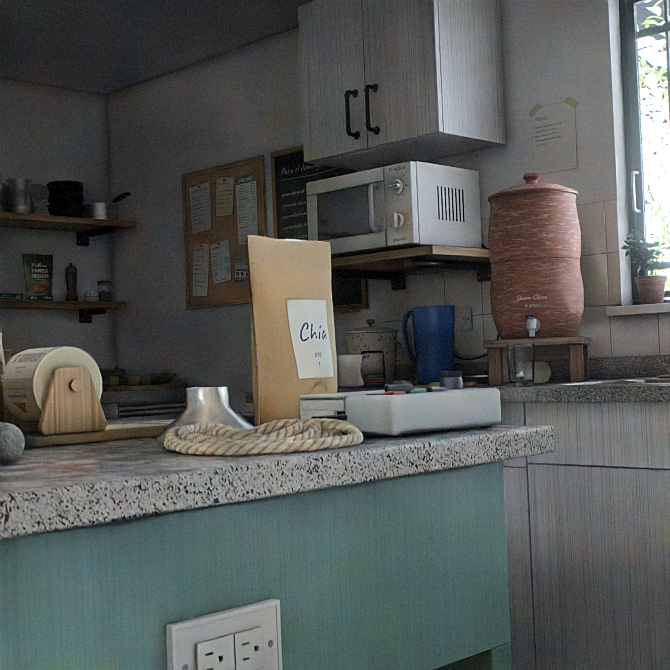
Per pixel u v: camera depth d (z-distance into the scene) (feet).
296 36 13.189
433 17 10.299
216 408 3.985
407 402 3.652
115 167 15.926
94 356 15.747
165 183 15.081
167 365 15.111
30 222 14.457
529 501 8.653
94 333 15.763
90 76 14.985
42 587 2.605
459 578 3.733
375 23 10.820
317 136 11.421
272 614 3.086
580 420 8.314
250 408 13.889
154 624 2.830
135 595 2.792
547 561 8.543
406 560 3.542
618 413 8.085
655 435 7.877
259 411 4.280
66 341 15.429
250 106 13.802
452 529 3.717
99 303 15.269
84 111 15.803
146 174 15.390
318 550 3.262
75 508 2.528
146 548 2.822
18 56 13.905
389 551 3.486
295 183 13.183
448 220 10.697
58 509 2.497
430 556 3.629
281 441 3.316
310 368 4.321
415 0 10.452
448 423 3.781
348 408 3.775
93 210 15.214
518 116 10.935
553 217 9.282
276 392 4.260
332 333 4.515
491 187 11.183
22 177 15.046
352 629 3.350
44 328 15.189
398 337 12.092
